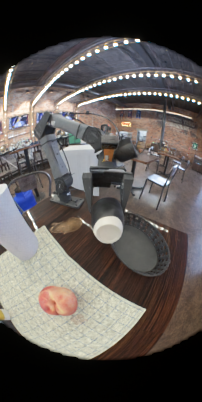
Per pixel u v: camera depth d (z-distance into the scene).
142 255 0.285
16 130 3.456
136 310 0.136
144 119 8.160
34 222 0.368
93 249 0.304
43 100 3.580
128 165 3.633
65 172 0.405
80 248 0.303
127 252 0.297
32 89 2.351
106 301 0.165
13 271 0.169
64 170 0.400
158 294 0.169
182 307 0.349
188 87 1.636
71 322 0.098
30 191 1.308
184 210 1.611
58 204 0.482
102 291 0.189
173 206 1.710
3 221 0.143
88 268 0.248
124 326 0.096
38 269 0.210
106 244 0.323
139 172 3.081
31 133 4.255
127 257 0.282
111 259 0.278
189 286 0.531
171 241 0.321
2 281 0.115
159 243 0.320
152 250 0.297
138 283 0.209
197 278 0.570
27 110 3.228
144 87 3.737
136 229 0.377
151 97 5.140
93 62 1.463
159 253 0.274
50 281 0.190
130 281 0.216
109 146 0.225
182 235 0.338
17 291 0.119
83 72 2.317
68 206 0.471
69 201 0.490
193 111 4.255
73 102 5.350
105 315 0.129
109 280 0.221
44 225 0.364
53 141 0.335
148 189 2.195
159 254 0.283
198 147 6.031
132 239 0.339
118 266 0.258
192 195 2.125
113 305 0.155
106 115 8.722
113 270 0.247
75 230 0.363
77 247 0.305
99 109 7.620
